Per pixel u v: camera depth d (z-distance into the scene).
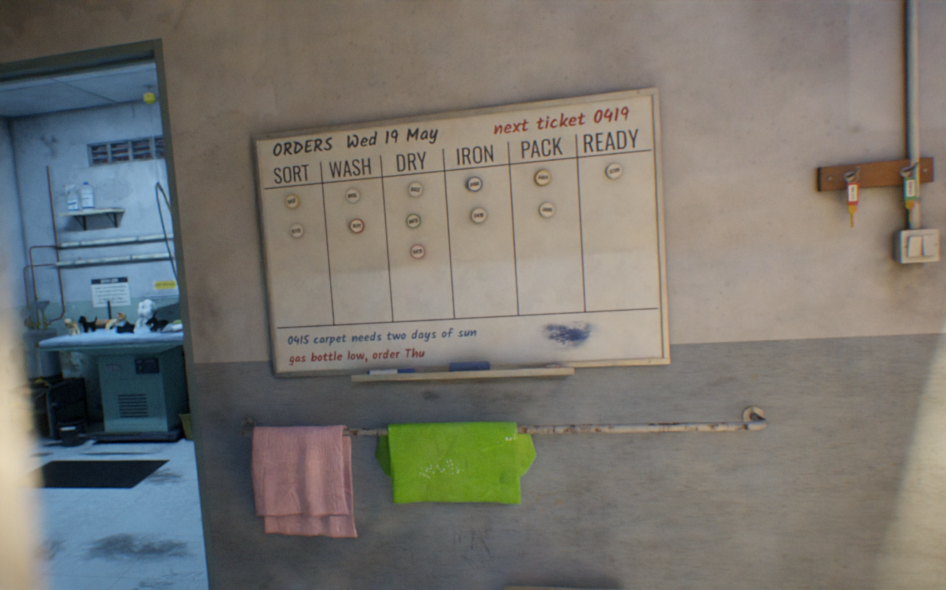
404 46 1.728
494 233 1.712
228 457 1.948
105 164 5.362
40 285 5.586
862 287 1.555
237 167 1.857
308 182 1.805
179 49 1.860
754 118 1.570
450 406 1.792
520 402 1.751
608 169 1.628
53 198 5.481
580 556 1.756
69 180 5.434
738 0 1.554
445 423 1.707
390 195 1.760
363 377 1.759
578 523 1.749
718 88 1.581
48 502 3.795
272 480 1.808
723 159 1.593
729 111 1.580
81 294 5.511
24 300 5.536
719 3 1.563
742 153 1.583
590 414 1.716
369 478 1.861
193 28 1.845
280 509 1.811
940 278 1.520
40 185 5.496
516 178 1.687
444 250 1.744
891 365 1.558
